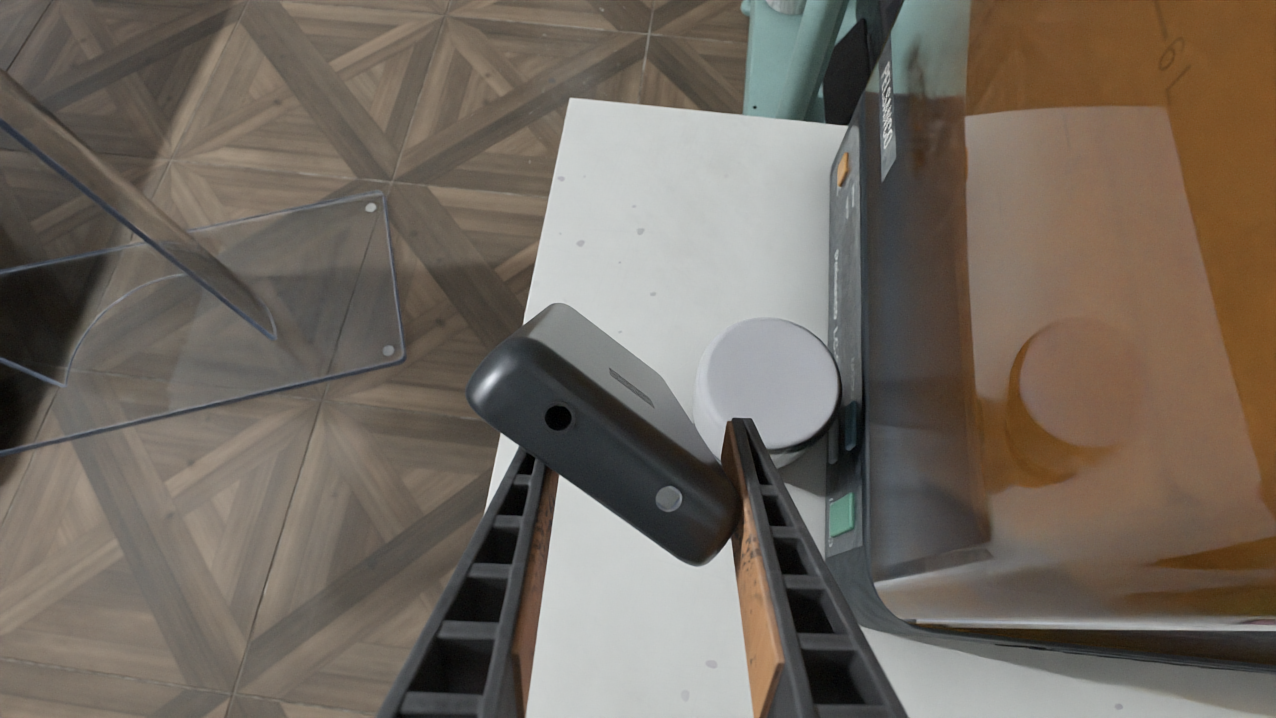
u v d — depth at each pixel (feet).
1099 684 1.125
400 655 3.279
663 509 0.334
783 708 0.262
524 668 0.278
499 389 0.318
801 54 2.089
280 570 3.420
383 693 3.214
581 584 1.176
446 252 4.144
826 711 0.243
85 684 3.200
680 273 1.414
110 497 3.544
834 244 1.355
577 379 0.329
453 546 3.480
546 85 4.663
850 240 1.231
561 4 4.964
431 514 3.540
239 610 3.343
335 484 3.592
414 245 4.160
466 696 0.239
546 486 0.348
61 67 4.680
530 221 4.238
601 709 1.101
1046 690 1.121
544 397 0.321
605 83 4.678
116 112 4.530
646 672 1.124
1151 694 1.120
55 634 3.282
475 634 0.263
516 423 0.321
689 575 1.184
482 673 0.276
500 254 4.144
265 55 4.739
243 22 4.860
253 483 3.586
